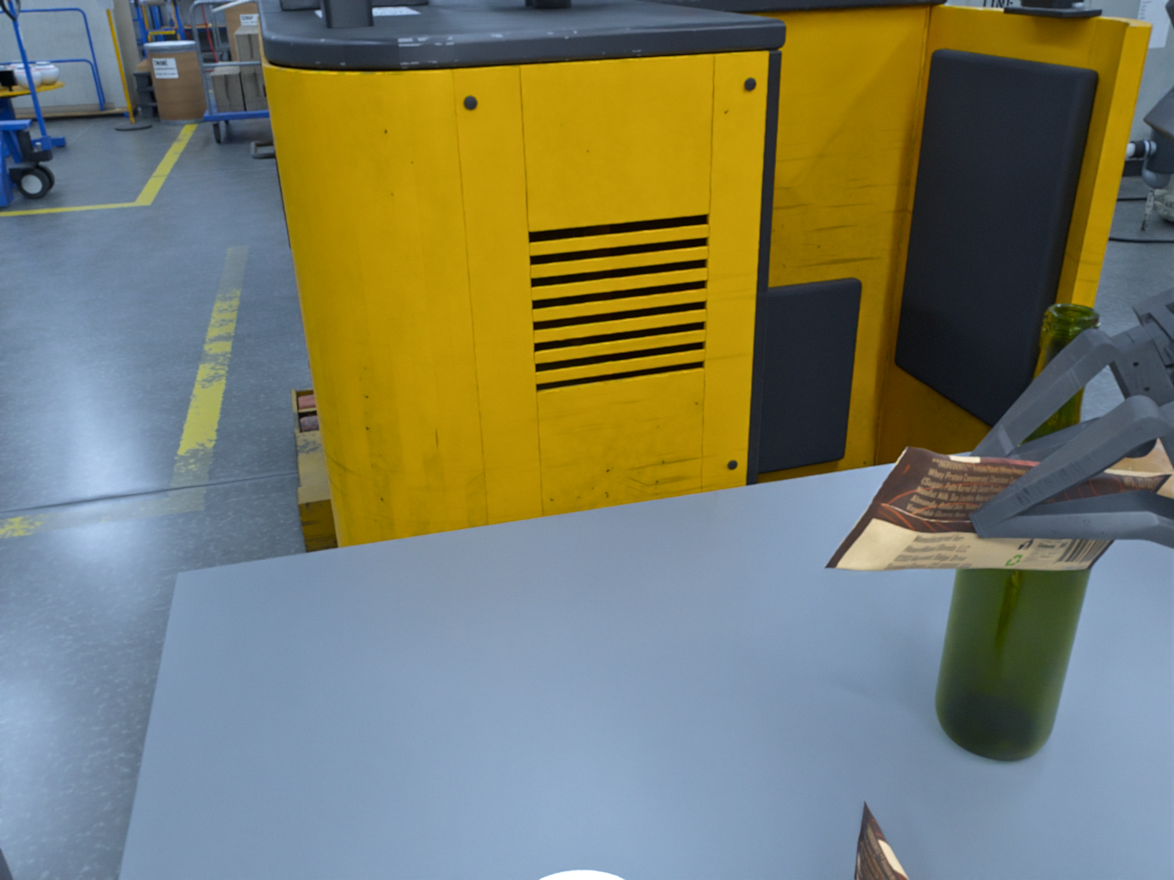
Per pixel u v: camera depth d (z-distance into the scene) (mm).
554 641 785
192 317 4062
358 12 1044
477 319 1049
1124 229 4908
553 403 1117
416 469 1121
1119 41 1257
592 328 1092
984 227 1522
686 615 811
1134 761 657
